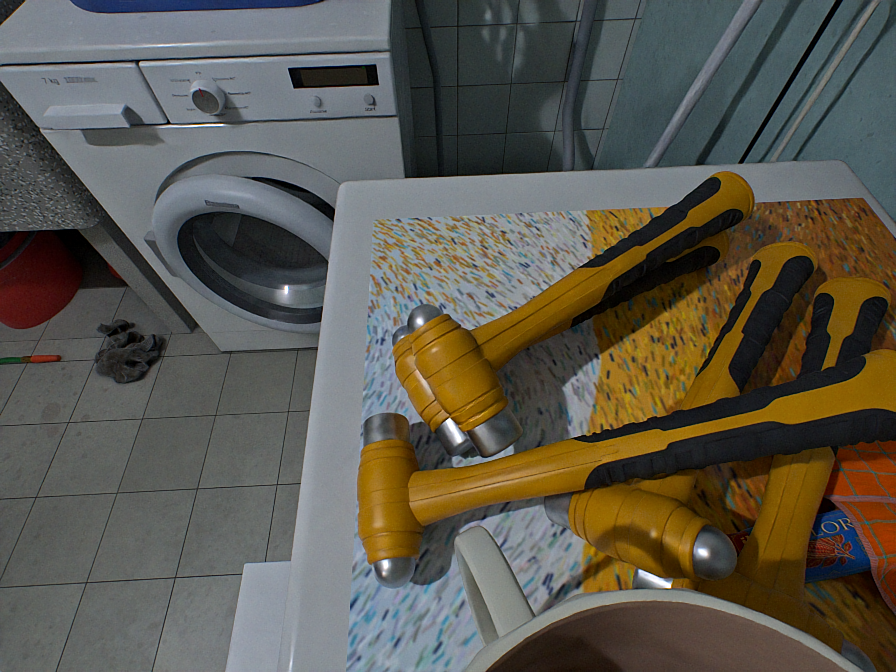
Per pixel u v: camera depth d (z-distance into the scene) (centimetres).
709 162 93.2
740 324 33.8
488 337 29.5
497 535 30.2
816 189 47.9
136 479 118.5
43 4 75.0
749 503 31.0
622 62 129.0
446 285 41.8
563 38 122.9
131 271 118.9
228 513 113.5
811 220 45.4
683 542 22.7
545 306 31.3
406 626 27.5
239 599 30.2
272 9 72.9
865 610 27.6
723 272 42.0
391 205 47.8
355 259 43.8
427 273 42.6
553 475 26.0
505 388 36.0
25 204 93.5
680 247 35.3
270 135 80.1
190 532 111.2
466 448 32.0
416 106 136.6
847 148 62.2
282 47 68.3
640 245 33.9
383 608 28.1
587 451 25.9
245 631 29.2
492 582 13.4
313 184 90.0
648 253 33.9
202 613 102.0
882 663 26.2
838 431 22.9
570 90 130.8
